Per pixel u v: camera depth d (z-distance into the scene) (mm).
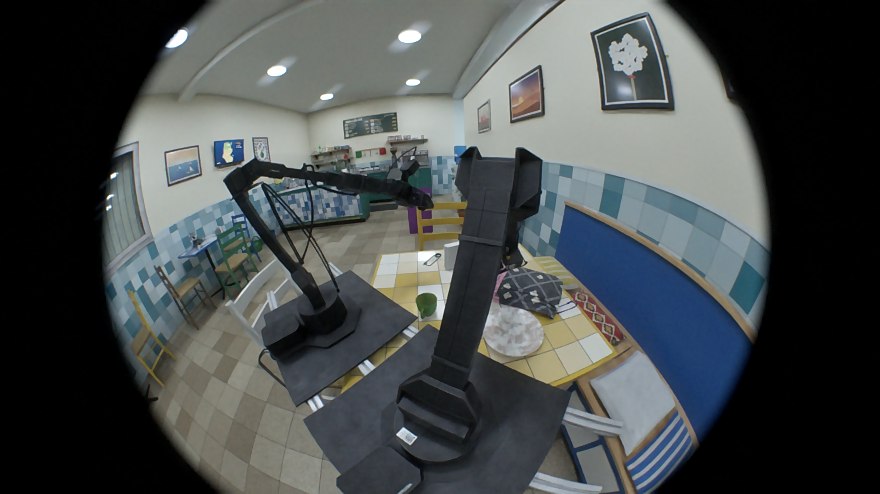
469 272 174
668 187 417
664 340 391
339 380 569
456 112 4680
